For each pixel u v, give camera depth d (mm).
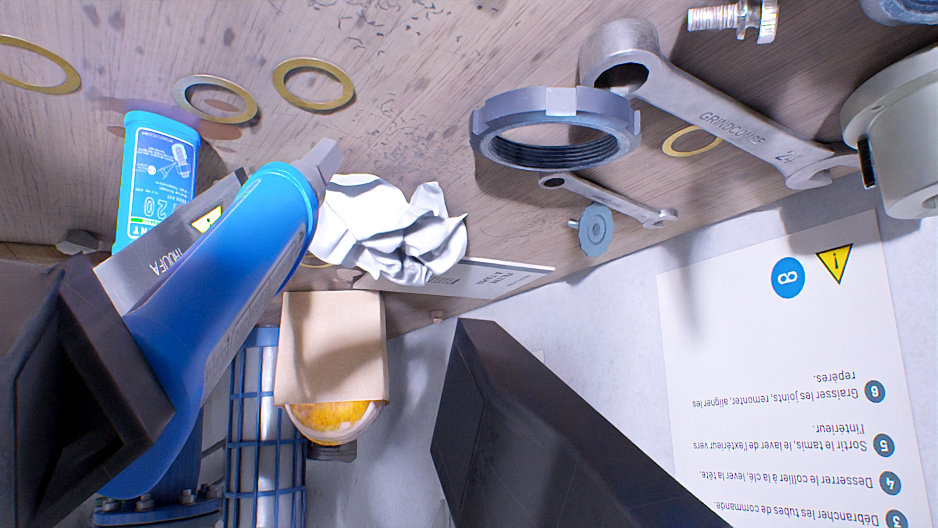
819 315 447
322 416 634
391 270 432
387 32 239
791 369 462
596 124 258
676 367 553
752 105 315
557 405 88
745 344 496
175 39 235
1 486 63
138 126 279
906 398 395
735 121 308
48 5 213
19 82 255
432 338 962
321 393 628
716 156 376
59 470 85
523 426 85
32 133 297
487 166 370
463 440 96
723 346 514
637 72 263
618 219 485
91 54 241
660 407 567
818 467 439
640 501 74
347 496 1214
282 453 817
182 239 156
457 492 96
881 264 414
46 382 72
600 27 242
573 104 252
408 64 261
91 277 82
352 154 342
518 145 332
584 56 249
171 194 284
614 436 86
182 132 292
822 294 447
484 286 676
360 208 360
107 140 309
